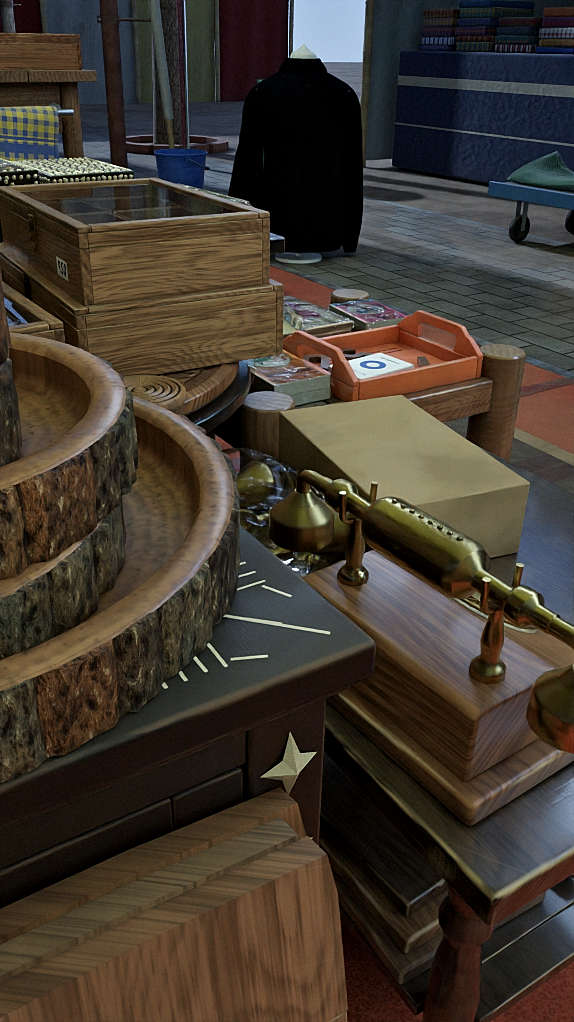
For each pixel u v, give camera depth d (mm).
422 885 729
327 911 405
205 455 481
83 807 373
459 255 3827
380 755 548
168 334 859
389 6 6051
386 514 532
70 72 1990
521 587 470
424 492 716
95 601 390
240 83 13321
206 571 382
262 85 3336
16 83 1980
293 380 1031
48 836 369
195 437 503
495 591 480
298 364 1083
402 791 522
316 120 3346
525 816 506
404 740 534
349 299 1376
